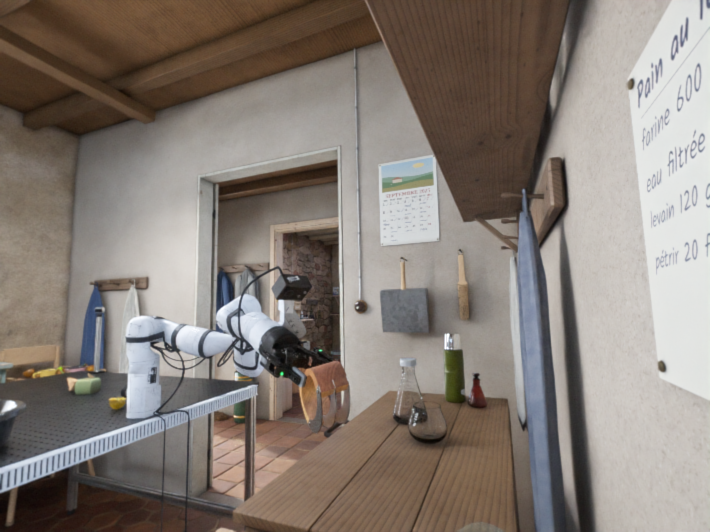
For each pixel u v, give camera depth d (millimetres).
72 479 2052
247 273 3919
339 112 2011
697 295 192
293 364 676
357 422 1067
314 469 760
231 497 2179
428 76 490
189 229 2362
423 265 1751
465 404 1237
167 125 2534
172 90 2349
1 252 2434
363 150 1932
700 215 185
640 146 253
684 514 236
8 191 2482
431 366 1694
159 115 2574
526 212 614
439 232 1737
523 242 599
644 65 238
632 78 257
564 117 533
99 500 2185
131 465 2371
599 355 417
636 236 287
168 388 1609
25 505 2147
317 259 6701
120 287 2533
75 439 979
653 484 283
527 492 1500
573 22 443
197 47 1958
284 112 2154
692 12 180
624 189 308
